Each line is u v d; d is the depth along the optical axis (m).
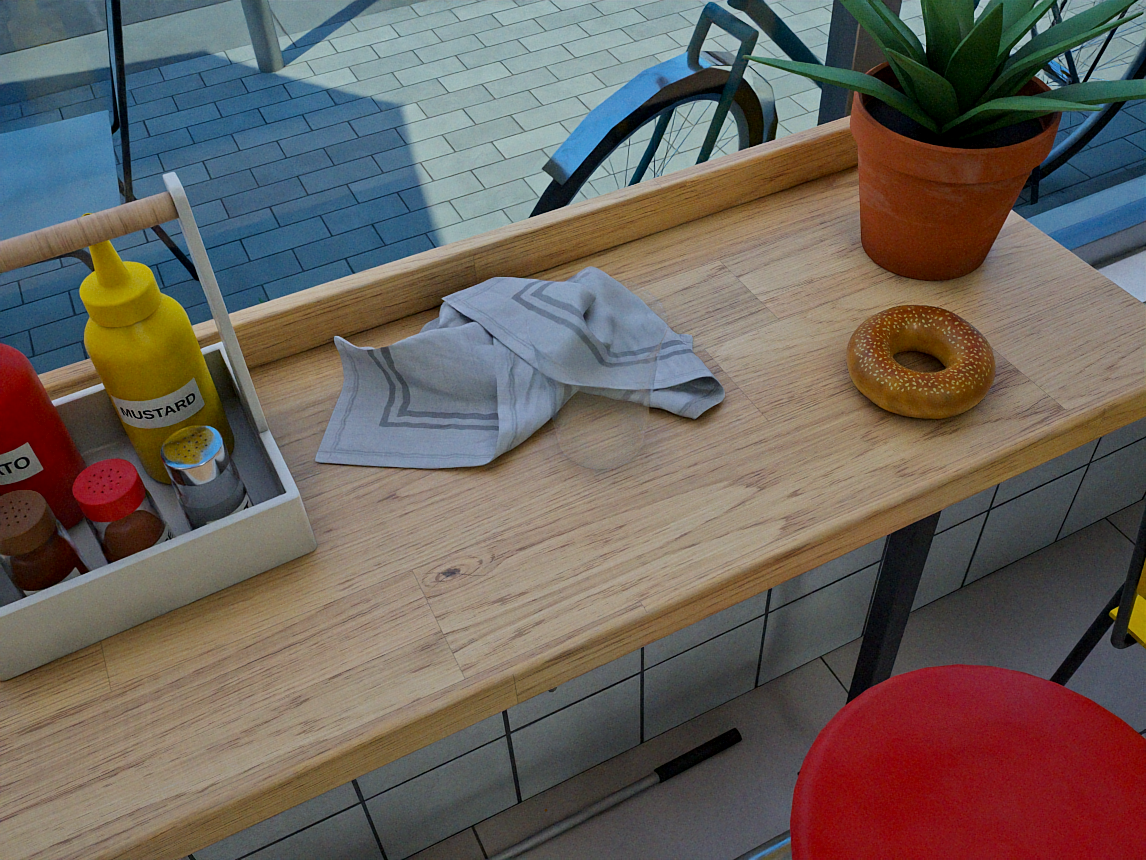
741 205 0.954
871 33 0.805
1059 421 0.755
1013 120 0.783
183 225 0.594
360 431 0.775
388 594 0.675
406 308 0.859
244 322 0.800
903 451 0.741
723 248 0.912
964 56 0.743
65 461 0.692
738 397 0.785
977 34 0.710
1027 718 0.901
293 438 0.775
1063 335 0.817
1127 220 1.495
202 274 0.616
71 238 0.574
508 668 0.635
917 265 0.857
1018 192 0.818
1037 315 0.834
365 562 0.694
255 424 0.698
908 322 0.787
